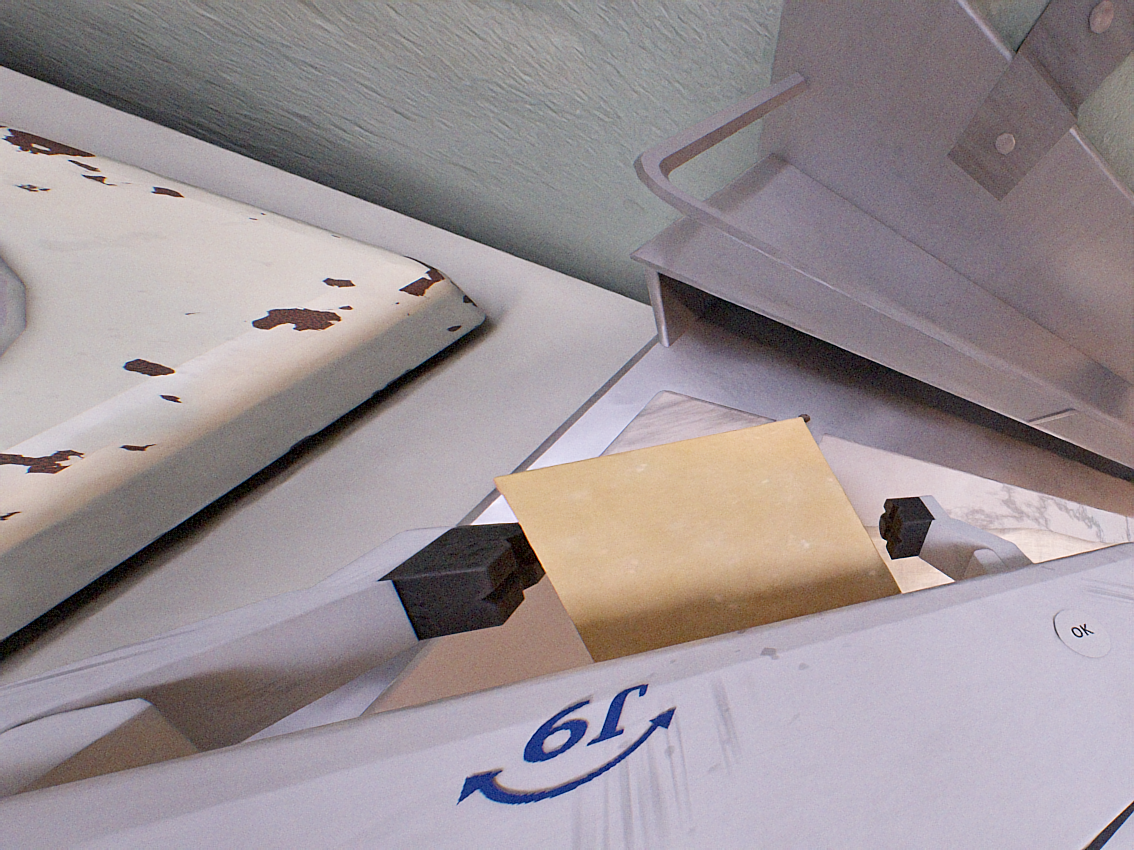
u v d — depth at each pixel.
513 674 0.104
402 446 0.177
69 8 0.143
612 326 0.245
